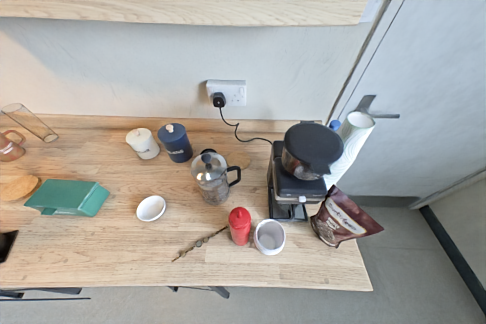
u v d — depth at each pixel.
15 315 1.132
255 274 0.491
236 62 0.610
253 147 0.776
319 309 1.149
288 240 0.544
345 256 0.521
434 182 1.221
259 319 1.116
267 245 0.529
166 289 1.201
